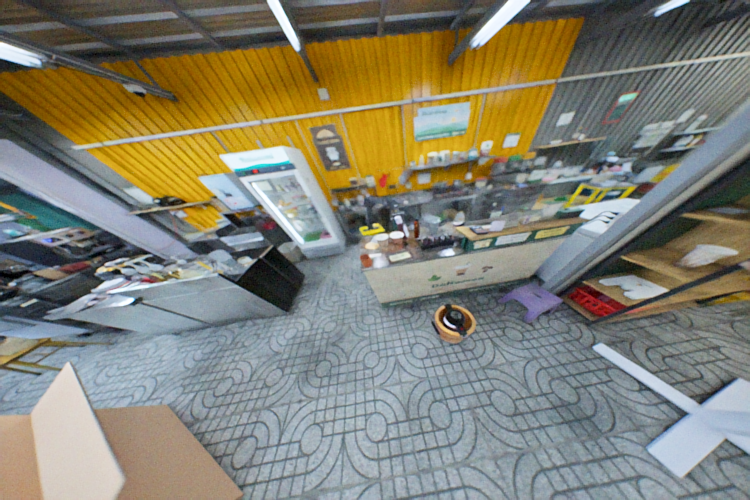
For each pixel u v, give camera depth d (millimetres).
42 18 1078
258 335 1549
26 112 1598
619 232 846
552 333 1230
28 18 1068
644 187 3196
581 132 2459
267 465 852
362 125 2040
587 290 1355
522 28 1637
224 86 1646
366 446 865
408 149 2299
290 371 1236
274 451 892
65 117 1641
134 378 1344
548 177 2640
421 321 1457
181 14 1112
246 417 1033
